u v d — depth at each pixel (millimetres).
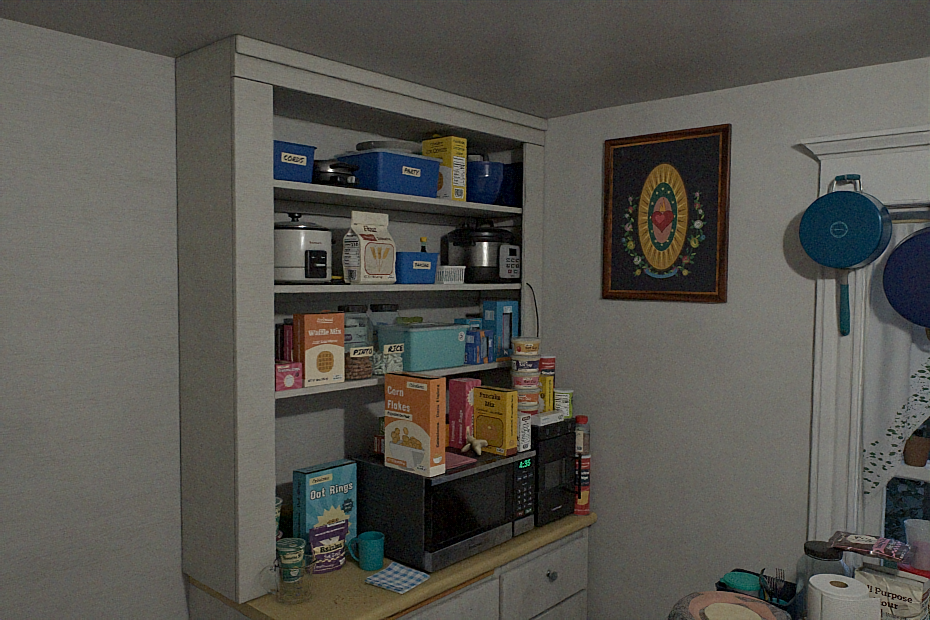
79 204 1979
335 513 2336
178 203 2170
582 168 2857
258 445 2042
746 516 2471
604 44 1980
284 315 2476
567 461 2733
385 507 2338
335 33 1909
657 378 2674
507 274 2838
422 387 2222
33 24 1871
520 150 3026
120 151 2053
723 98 2474
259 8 1730
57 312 1950
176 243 2185
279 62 2025
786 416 2372
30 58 1877
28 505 1918
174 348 2194
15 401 1885
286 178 2118
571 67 2221
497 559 2376
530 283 2939
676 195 2583
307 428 2566
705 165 2508
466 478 2310
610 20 1784
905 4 1672
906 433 2183
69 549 1998
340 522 2289
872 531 2257
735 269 2467
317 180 2288
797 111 2316
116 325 2065
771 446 2407
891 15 1746
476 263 2820
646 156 2656
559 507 2705
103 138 2018
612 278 2768
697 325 2564
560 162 2925
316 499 2279
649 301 2685
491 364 2817
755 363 2433
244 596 2029
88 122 1987
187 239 2142
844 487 2244
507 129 2787
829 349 2260
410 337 2537
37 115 1895
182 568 2243
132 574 2129
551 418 2657
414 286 2495
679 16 1756
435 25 1838
